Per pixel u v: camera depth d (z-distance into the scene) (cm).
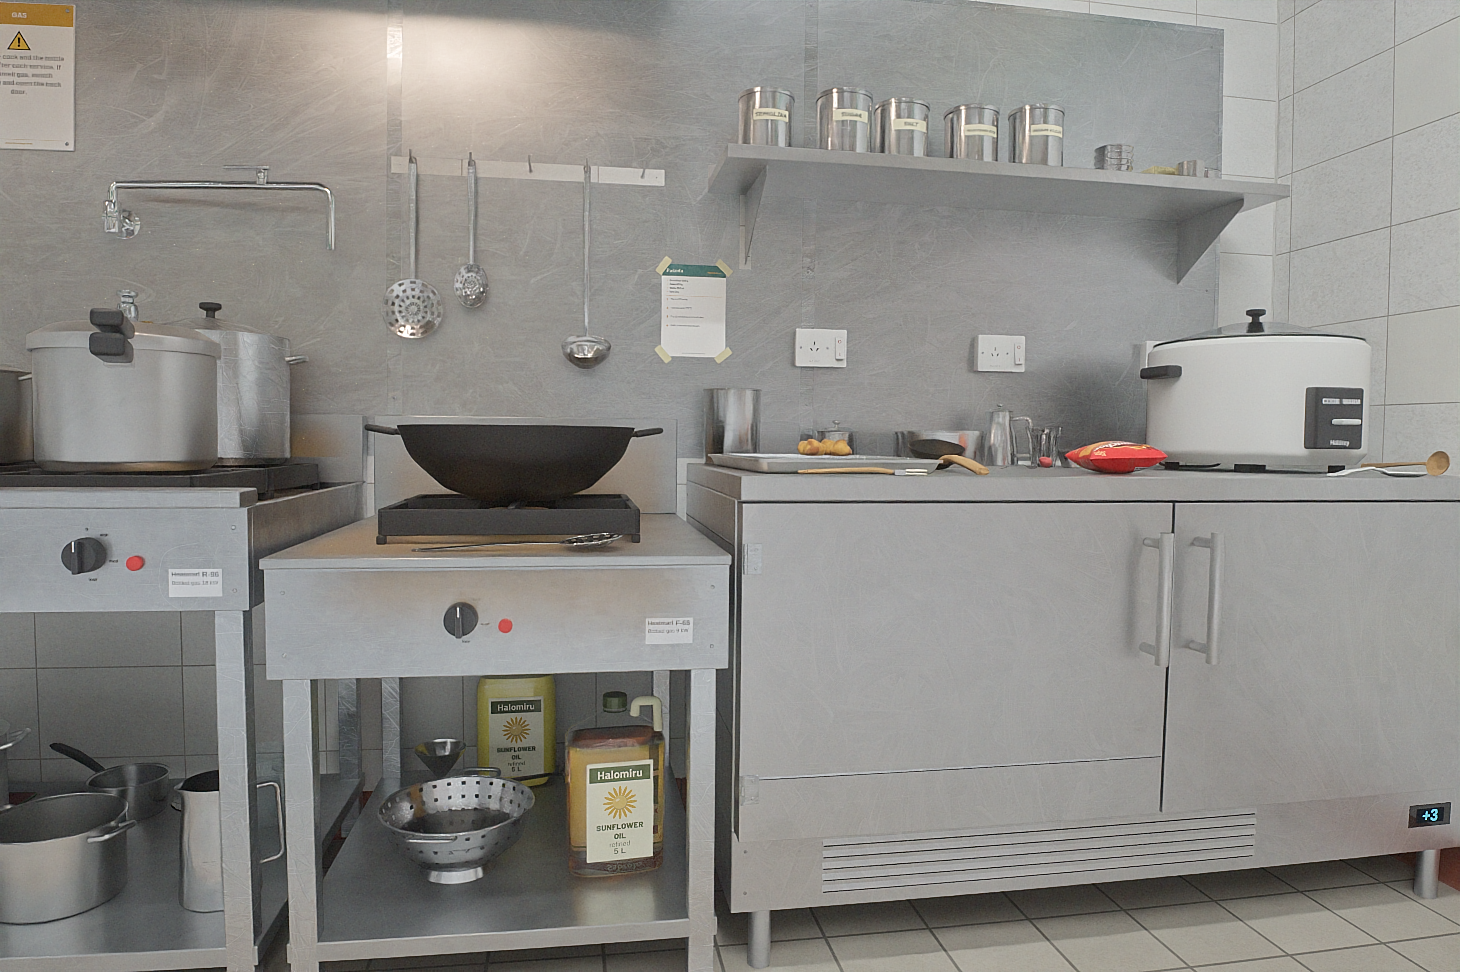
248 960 130.3
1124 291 227.4
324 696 201.4
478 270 199.6
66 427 128.6
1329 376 174.0
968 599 148.6
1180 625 155.2
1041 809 152.8
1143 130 226.1
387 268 198.8
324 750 202.0
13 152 185.4
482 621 131.4
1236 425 178.9
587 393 207.3
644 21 205.0
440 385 202.0
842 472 146.0
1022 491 149.2
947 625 148.3
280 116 193.7
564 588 133.0
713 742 139.9
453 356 202.1
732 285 211.4
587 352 205.3
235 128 192.3
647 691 213.1
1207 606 155.9
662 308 208.9
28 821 147.5
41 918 134.2
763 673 143.7
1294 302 227.3
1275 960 156.3
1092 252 225.5
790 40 210.6
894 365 218.7
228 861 129.2
